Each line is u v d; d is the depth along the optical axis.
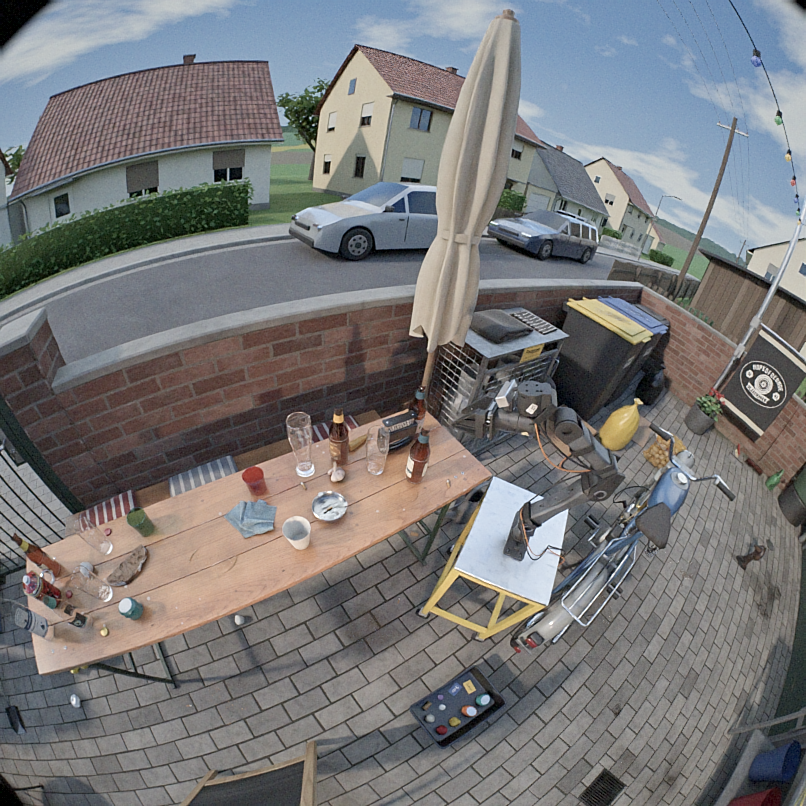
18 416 0.625
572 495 0.845
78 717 0.479
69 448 0.865
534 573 0.955
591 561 1.239
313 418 1.727
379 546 1.702
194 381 1.155
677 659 1.248
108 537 0.707
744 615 1.418
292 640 1.231
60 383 0.728
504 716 1.072
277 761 0.763
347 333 1.509
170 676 0.894
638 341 2.103
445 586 1.061
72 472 0.919
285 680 1.075
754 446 2.894
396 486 1.110
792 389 2.190
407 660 1.260
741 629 1.333
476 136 0.824
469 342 1.652
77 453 0.904
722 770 0.534
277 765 0.670
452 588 1.577
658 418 3.194
